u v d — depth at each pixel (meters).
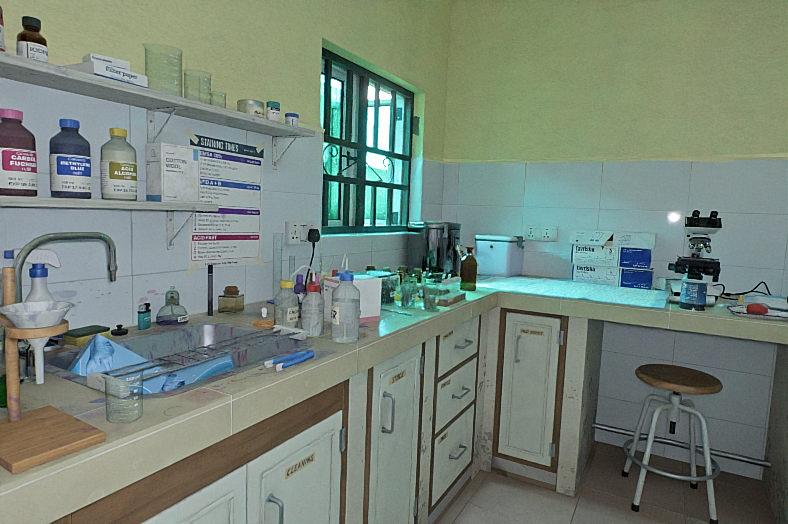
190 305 1.502
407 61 2.567
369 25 2.238
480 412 2.301
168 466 0.831
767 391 2.339
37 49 1.008
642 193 2.536
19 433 0.674
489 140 2.913
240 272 1.667
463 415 2.099
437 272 2.357
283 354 1.124
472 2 2.906
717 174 2.376
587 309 2.039
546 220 2.777
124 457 0.706
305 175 1.919
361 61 2.251
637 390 2.611
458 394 2.025
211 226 1.544
